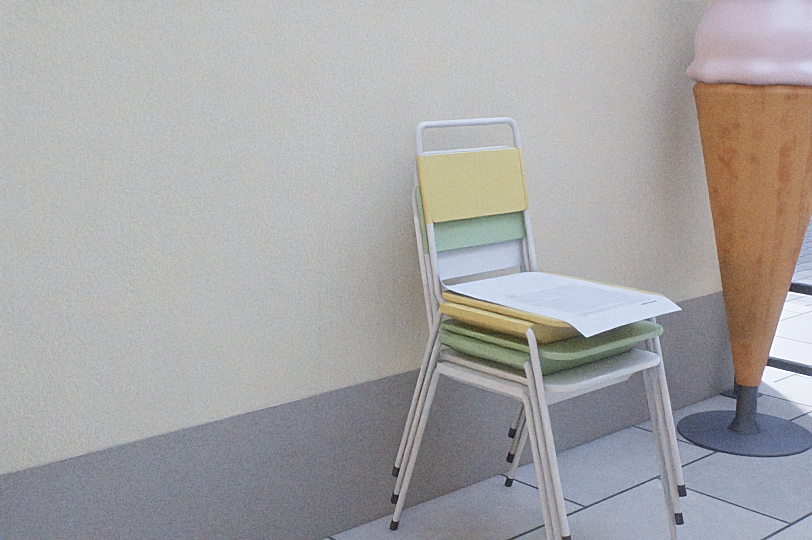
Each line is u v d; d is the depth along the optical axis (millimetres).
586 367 2427
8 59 1970
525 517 2781
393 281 2682
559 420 3199
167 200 2230
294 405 2525
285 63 2372
